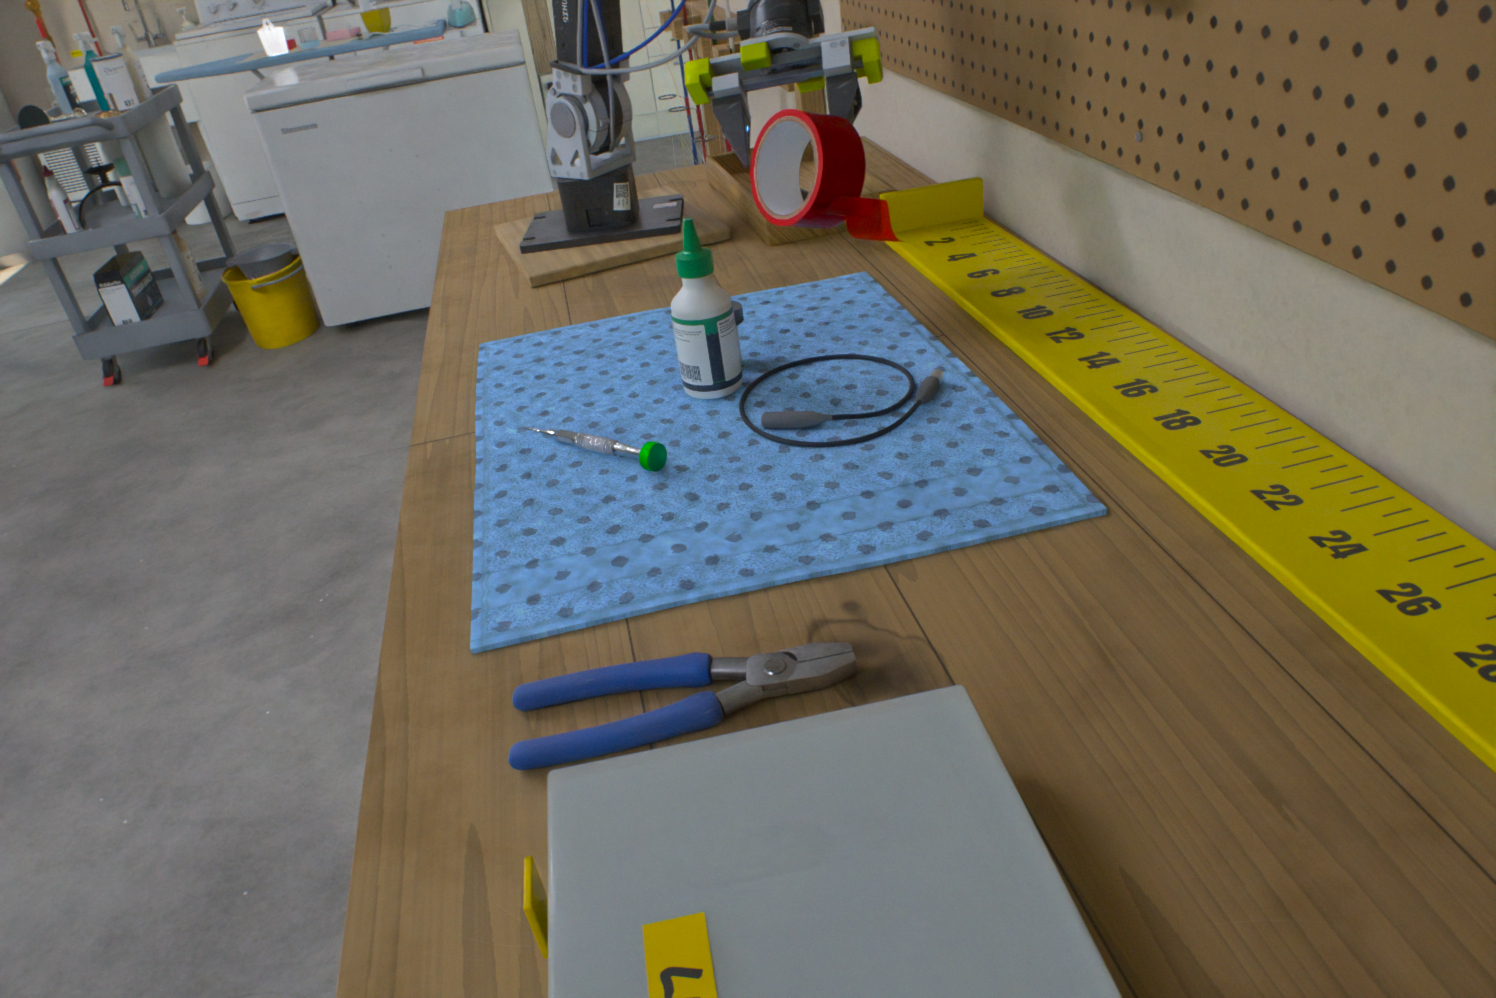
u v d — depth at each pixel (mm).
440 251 1209
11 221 5098
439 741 502
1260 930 365
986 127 1041
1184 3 644
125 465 2911
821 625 543
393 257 3497
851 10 1300
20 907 1570
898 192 1018
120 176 3227
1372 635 471
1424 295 509
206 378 3413
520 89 3314
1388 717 441
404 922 413
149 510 2657
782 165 854
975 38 961
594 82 1058
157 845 1654
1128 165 754
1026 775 440
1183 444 632
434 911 416
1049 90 845
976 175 1094
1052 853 405
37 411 3362
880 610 547
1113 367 730
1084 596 537
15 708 2006
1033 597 541
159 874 1600
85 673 2080
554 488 690
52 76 3344
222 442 2960
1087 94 787
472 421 804
